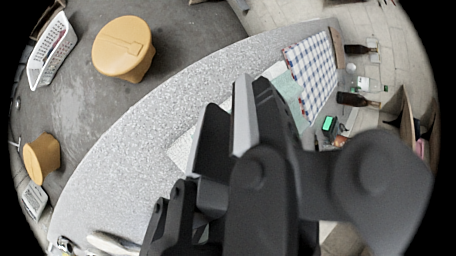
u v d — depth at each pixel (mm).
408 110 164
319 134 443
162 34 826
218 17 966
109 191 178
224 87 234
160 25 791
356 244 189
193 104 218
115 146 174
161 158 215
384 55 270
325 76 366
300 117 300
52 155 442
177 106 207
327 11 421
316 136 418
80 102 642
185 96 209
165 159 218
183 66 981
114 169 178
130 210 204
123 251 175
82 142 711
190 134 207
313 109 350
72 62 495
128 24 428
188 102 213
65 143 606
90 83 656
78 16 326
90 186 156
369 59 391
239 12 969
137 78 768
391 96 349
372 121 498
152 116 193
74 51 470
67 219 115
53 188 495
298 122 295
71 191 131
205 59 206
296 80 292
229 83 236
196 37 952
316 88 349
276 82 247
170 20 810
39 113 343
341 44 424
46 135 415
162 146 211
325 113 434
